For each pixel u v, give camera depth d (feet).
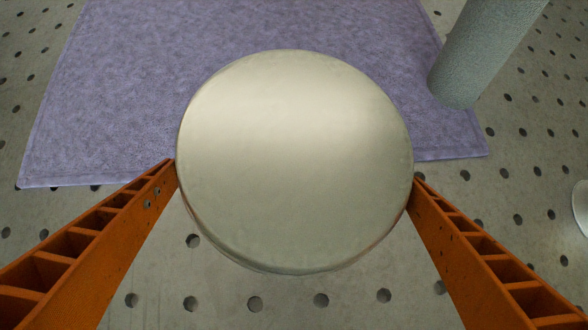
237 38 1.138
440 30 1.262
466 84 0.926
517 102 1.104
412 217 0.350
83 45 1.110
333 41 1.155
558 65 1.253
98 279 0.192
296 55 0.388
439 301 0.759
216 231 0.294
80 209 0.817
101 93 0.996
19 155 0.881
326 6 1.256
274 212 0.310
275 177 0.324
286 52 0.388
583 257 0.818
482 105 1.078
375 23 1.224
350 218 0.318
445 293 0.769
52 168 0.854
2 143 0.914
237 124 0.340
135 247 0.257
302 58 0.387
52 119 0.939
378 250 0.820
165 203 0.332
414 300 0.760
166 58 1.079
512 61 1.219
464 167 0.951
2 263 0.715
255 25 1.176
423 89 1.072
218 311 0.727
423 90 1.070
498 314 0.178
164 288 0.741
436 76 1.008
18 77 1.043
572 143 1.034
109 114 0.957
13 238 0.752
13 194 0.815
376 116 0.370
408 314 0.743
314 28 1.184
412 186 0.359
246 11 1.216
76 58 1.075
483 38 0.771
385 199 0.332
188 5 1.228
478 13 0.739
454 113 1.032
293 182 0.324
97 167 0.868
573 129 1.070
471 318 0.208
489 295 0.192
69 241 0.205
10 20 1.220
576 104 1.140
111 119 0.948
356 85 0.383
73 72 1.040
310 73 0.380
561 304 0.167
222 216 0.301
